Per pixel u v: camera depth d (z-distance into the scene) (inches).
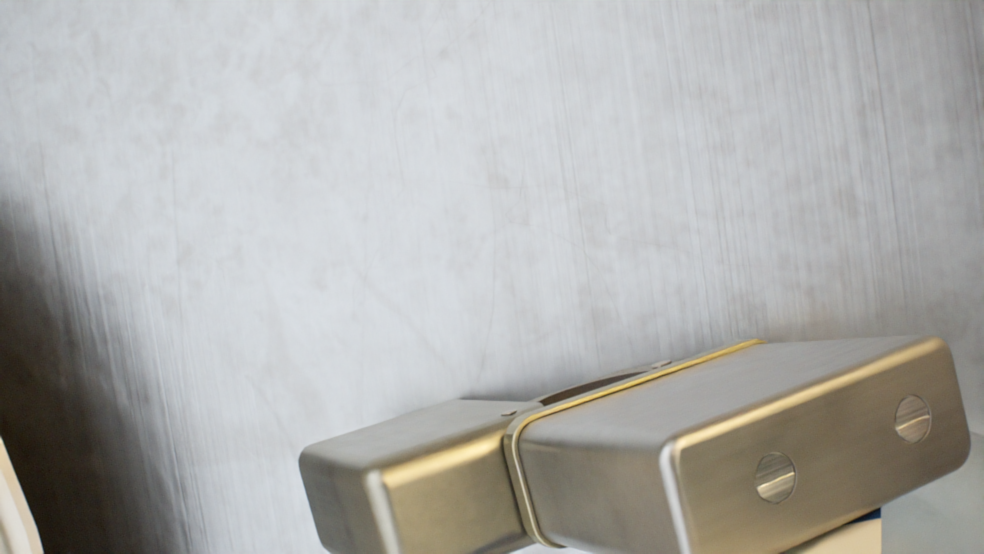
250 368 7.60
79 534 8.18
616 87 6.71
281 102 7.33
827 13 6.32
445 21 6.96
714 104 6.56
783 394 4.56
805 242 6.50
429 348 7.22
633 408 5.15
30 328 8.10
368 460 5.57
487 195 7.00
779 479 4.50
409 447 5.62
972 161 6.18
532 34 6.81
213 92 7.46
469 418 6.04
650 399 5.26
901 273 6.36
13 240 8.06
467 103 6.98
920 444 4.78
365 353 7.35
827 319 6.51
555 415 5.56
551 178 6.88
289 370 7.52
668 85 6.62
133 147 7.68
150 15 7.54
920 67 6.21
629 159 6.73
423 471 5.52
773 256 6.56
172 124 7.58
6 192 8.04
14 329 8.15
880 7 6.23
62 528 8.22
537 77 6.84
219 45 7.41
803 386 4.60
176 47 7.51
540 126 6.86
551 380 7.01
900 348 4.81
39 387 8.13
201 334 7.68
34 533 7.11
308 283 7.41
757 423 4.48
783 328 6.58
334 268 7.35
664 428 4.49
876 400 4.71
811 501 4.55
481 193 7.01
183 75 7.51
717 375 5.41
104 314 7.89
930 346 4.84
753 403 4.52
